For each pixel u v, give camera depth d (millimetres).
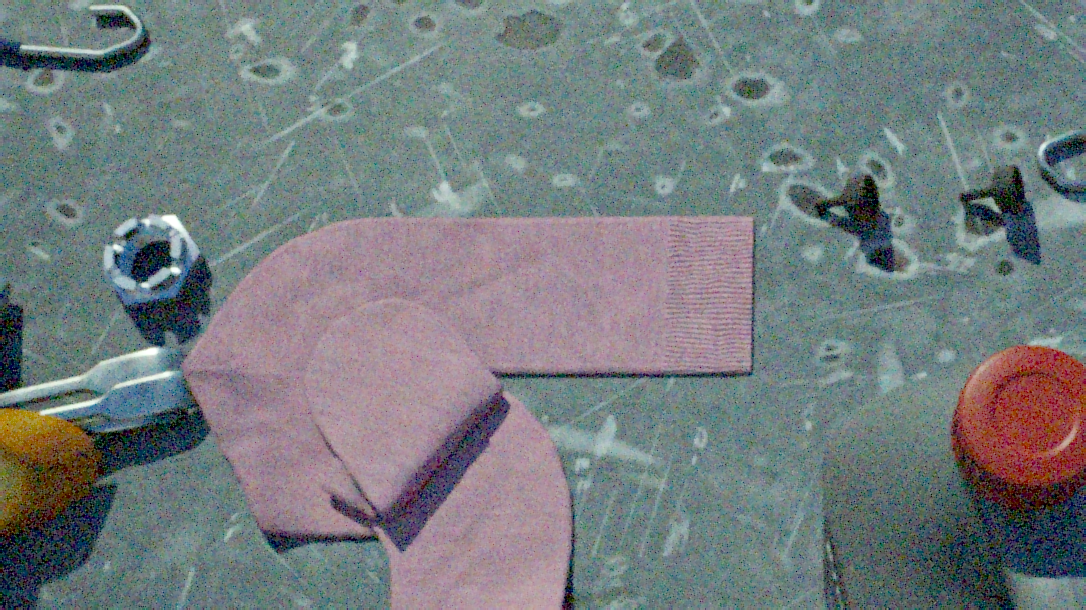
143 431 696
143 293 706
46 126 753
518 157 738
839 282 712
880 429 429
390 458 671
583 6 766
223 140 747
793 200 727
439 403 677
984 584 410
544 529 673
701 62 753
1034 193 725
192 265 714
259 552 676
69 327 715
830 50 754
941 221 721
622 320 706
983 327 703
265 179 738
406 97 751
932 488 408
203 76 759
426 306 710
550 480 680
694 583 666
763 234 721
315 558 674
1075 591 376
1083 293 707
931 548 413
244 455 676
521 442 687
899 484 418
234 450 677
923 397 421
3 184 742
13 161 746
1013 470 370
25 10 777
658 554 671
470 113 747
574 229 722
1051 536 386
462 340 699
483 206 730
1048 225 719
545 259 717
